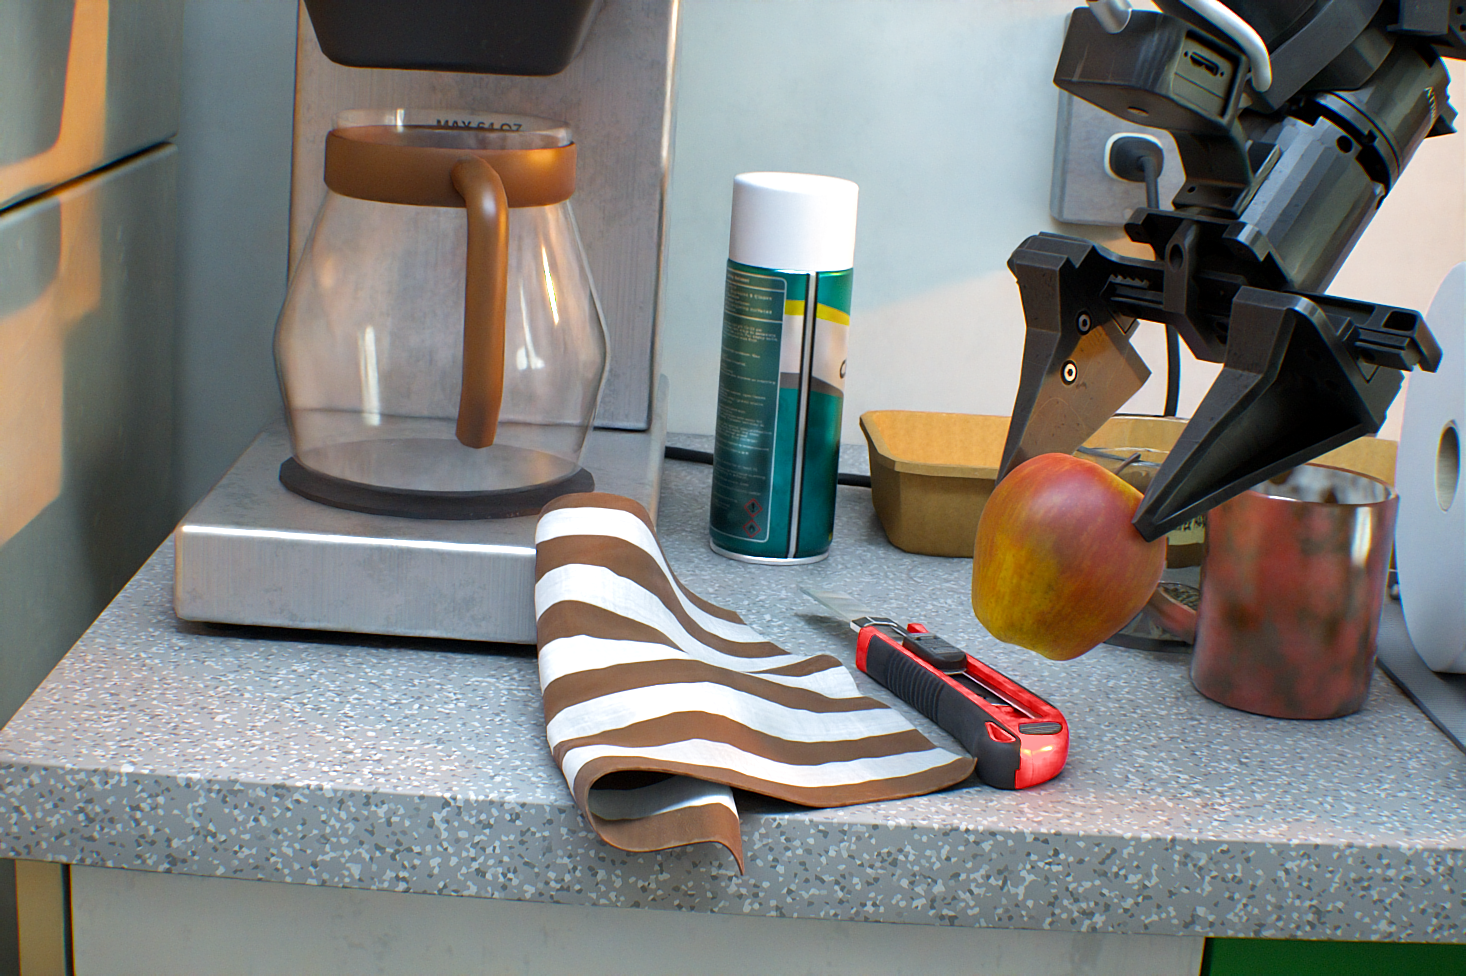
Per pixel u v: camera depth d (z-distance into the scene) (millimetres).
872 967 894
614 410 1196
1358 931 848
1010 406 1440
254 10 1382
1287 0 741
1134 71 700
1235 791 886
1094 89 720
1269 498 956
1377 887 843
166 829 838
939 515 1184
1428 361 698
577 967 894
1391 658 1057
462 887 843
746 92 1395
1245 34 709
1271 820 858
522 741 893
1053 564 715
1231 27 703
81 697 903
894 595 1121
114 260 1201
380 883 843
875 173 1406
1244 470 726
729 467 1156
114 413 1225
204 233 1415
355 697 928
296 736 880
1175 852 840
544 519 982
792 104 1396
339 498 1018
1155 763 913
